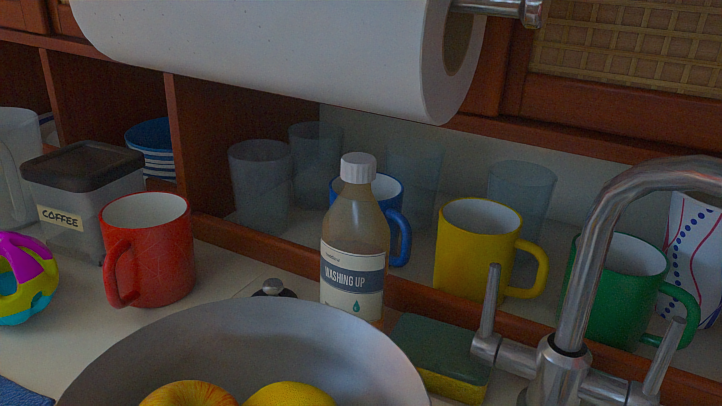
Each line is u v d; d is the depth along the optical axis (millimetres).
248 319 391
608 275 443
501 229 554
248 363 394
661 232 653
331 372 386
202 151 613
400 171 793
